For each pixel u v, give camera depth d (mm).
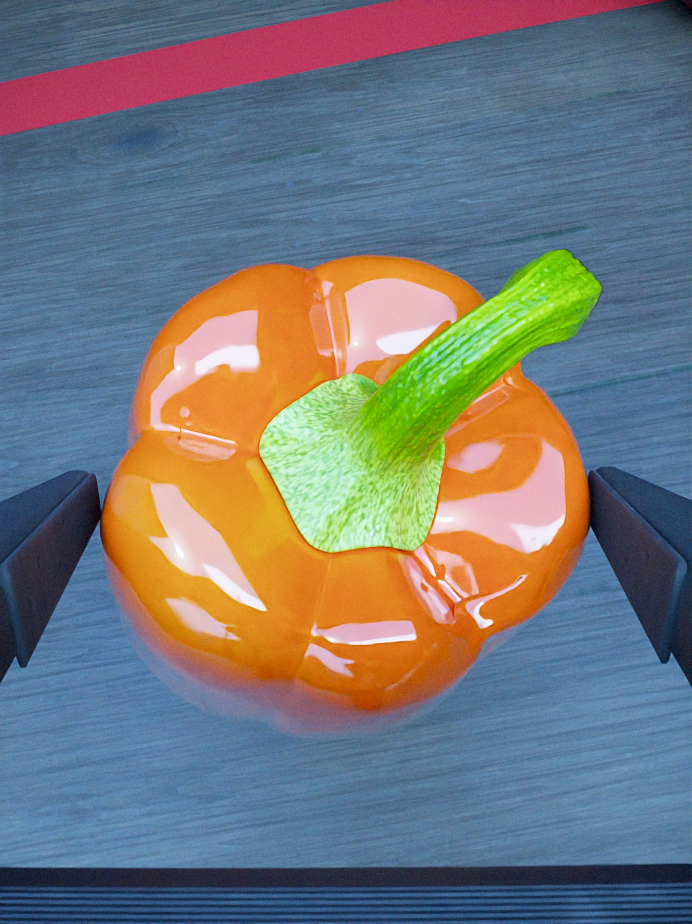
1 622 94
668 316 294
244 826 228
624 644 242
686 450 269
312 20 388
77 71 385
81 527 121
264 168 345
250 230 329
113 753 240
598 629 245
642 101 345
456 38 373
